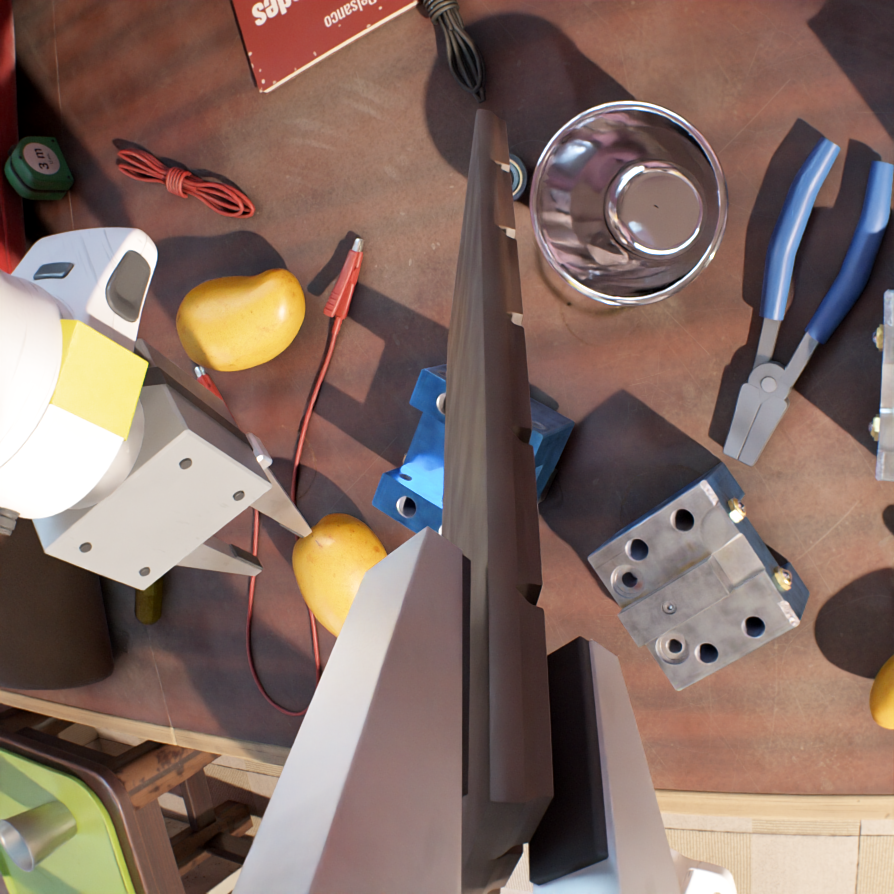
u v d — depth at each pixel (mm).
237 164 673
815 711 524
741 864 1113
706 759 567
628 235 525
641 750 107
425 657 88
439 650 90
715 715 559
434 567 99
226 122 672
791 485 511
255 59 638
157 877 1002
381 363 639
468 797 98
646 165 509
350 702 82
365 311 638
